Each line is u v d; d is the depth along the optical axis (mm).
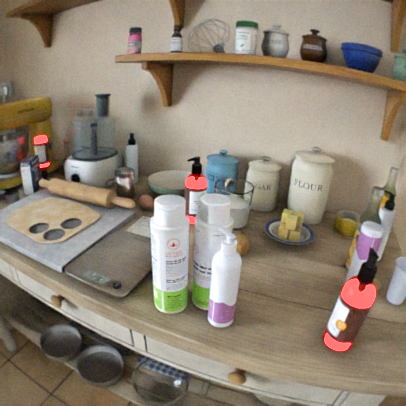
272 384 513
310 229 821
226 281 458
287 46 733
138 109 1119
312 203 855
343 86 829
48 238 685
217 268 455
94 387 1150
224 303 478
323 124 902
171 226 457
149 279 614
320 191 840
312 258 722
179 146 1118
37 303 1346
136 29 817
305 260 713
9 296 1334
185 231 469
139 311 525
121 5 966
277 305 563
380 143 850
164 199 466
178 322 509
